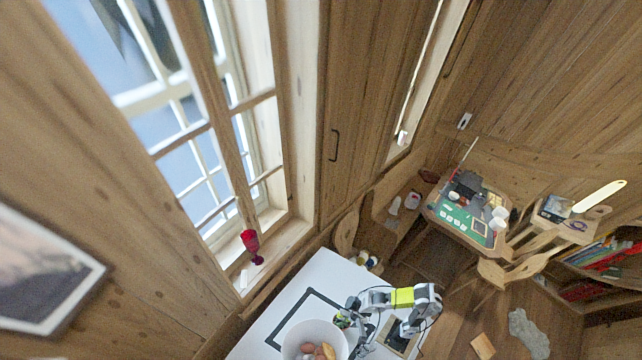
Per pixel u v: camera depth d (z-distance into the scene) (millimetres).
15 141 196
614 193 1403
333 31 369
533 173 1458
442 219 1290
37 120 199
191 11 296
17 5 183
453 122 1508
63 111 201
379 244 1630
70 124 205
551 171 1427
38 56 190
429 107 1090
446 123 1532
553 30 1180
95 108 211
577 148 1335
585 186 1419
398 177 1546
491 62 1278
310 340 834
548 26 1183
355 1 384
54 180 215
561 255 1625
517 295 2022
